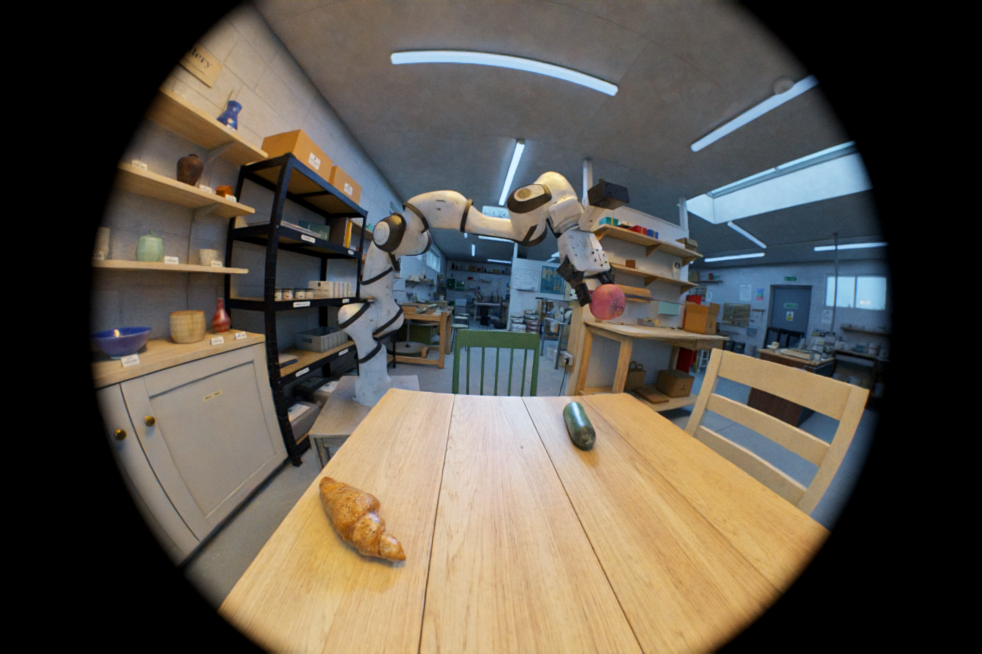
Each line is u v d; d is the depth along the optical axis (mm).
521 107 1235
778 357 1238
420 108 1258
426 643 67
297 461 796
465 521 211
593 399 600
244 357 587
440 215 522
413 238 590
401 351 2785
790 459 639
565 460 340
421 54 741
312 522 153
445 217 525
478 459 338
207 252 478
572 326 2002
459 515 219
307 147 752
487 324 6234
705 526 149
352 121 1290
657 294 1964
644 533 171
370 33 564
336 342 1385
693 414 473
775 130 542
